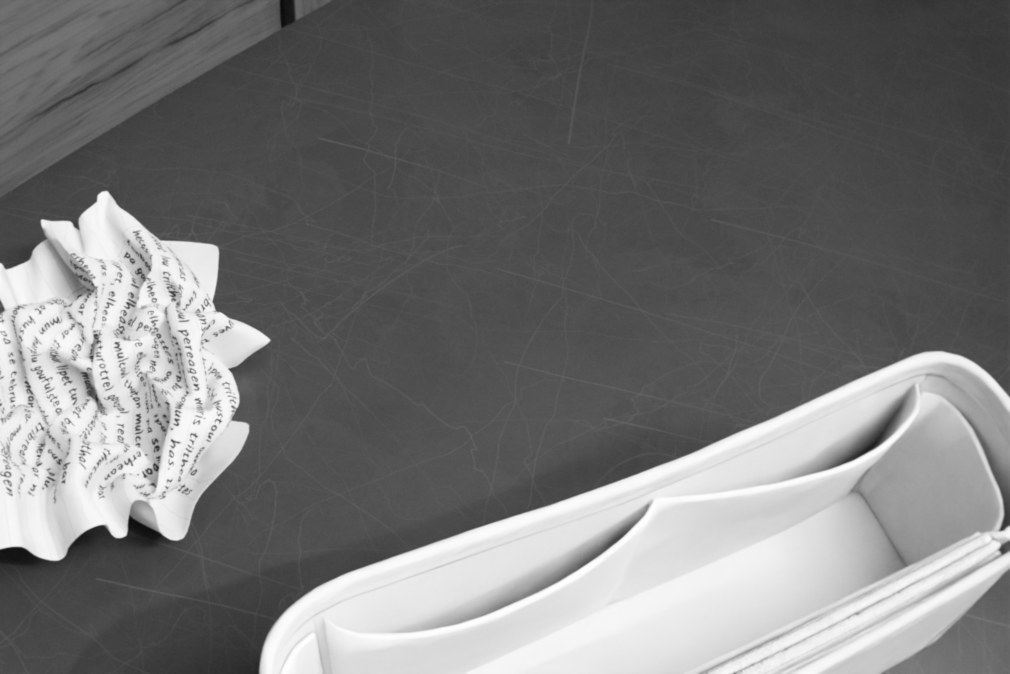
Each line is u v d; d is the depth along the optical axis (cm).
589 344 44.9
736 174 49.7
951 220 48.3
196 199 49.2
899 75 53.6
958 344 44.7
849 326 45.2
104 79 67.0
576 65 53.5
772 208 48.6
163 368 42.9
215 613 39.1
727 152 50.4
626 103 52.1
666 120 51.5
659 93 52.5
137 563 40.2
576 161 50.1
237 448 40.3
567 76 53.1
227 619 39.0
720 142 50.8
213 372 42.0
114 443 39.7
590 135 51.0
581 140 50.8
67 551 40.4
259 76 53.2
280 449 42.6
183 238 48.0
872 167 50.0
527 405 43.4
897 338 44.9
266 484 41.8
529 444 42.5
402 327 45.4
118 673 38.0
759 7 56.2
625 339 45.0
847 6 56.5
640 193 49.1
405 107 52.0
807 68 53.6
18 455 40.1
